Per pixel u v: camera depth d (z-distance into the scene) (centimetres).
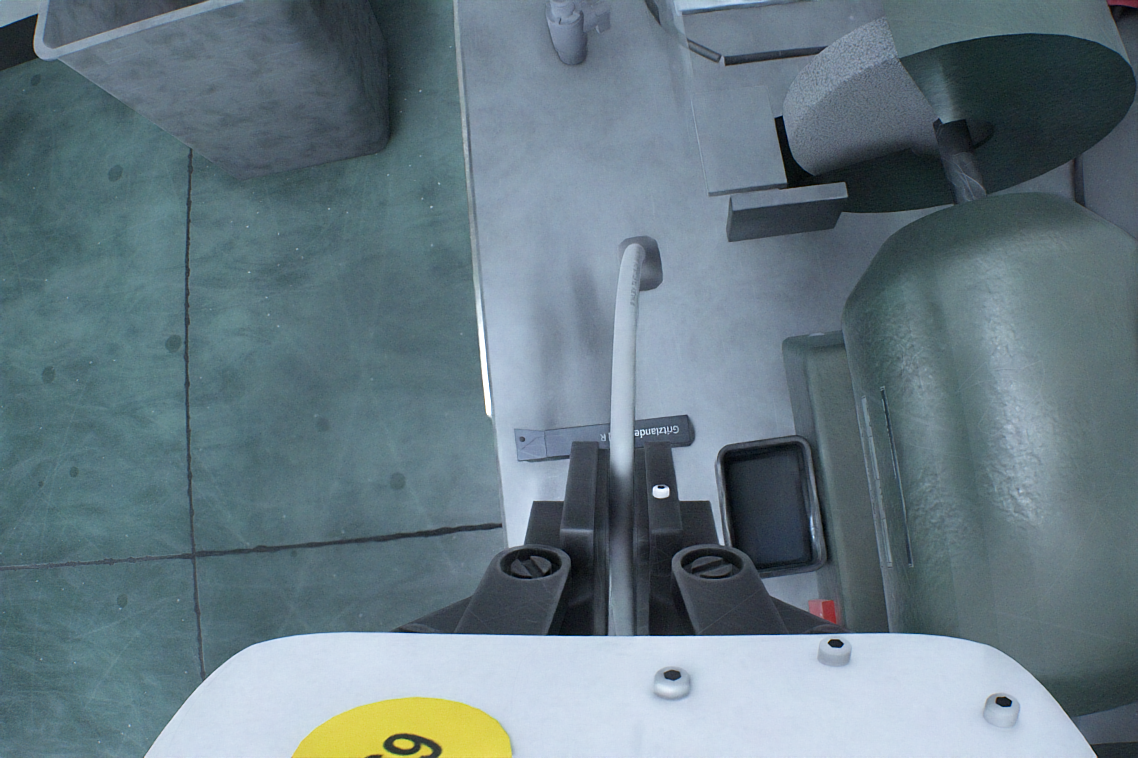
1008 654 27.9
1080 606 26.8
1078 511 27.4
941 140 37.3
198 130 126.7
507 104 56.8
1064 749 7.4
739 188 39.4
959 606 29.5
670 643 9.7
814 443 43.9
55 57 97.1
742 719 8.1
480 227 55.2
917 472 31.5
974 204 32.3
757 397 51.1
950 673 8.8
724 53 55.9
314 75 117.2
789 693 8.5
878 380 33.5
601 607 14.0
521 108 56.6
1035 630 27.4
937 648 9.4
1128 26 53.4
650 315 52.8
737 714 8.2
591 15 53.1
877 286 33.4
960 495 29.8
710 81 55.6
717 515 50.0
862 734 7.8
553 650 9.6
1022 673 8.8
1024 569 27.9
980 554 29.0
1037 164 40.9
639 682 8.8
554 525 15.3
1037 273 29.2
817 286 52.1
